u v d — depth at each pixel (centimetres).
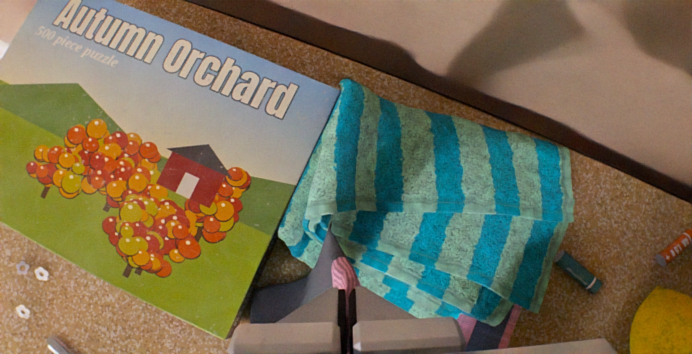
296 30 57.4
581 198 51.7
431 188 47.4
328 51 53.9
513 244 47.9
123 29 46.6
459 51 49.4
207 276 42.3
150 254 42.4
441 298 46.0
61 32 46.2
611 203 51.8
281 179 44.5
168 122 44.9
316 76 52.6
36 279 46.3
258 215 43.7
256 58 46.8
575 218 51.2
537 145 50.9
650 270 50.5
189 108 45.3
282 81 46.4
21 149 43.5
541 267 48.9
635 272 50.4
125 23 46.8
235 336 12.3
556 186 50.2
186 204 43.5
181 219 43.2
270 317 45.8
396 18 48.2
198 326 41.4
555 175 50.6
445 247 46.7
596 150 56.7
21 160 43.3
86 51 45.9
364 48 55.8
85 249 42.0
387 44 53.3
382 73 53.2
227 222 43.4
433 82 57.2
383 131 48.2
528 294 48.2
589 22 38.0
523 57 46.1
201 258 42.6
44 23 46.3
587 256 50.4
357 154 45.5
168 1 53.5
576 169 52.3
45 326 45.3
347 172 44.5
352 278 16.9
